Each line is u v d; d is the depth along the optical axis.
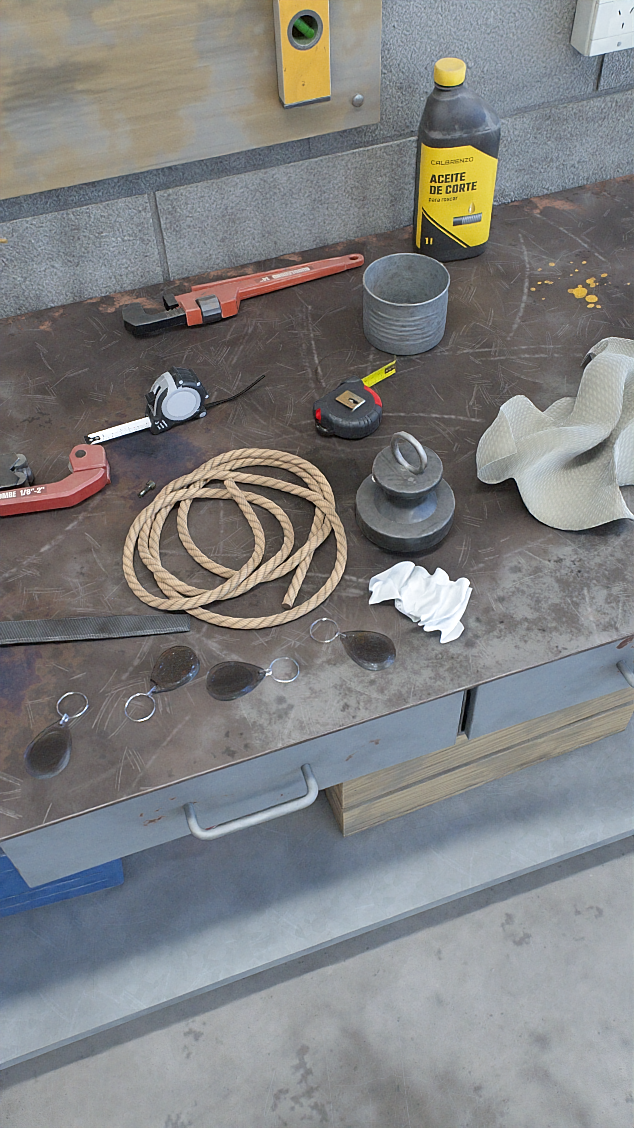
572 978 1.560
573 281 1.254
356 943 1.603
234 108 1.126
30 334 1.219
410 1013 1.535
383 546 0.964
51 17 0.996
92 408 1.131
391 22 1.134
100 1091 1.481
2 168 1.090
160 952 1.408
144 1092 1.478
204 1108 1.463
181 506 1.016
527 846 1.490
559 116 1.301
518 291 1.244
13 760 0.851
